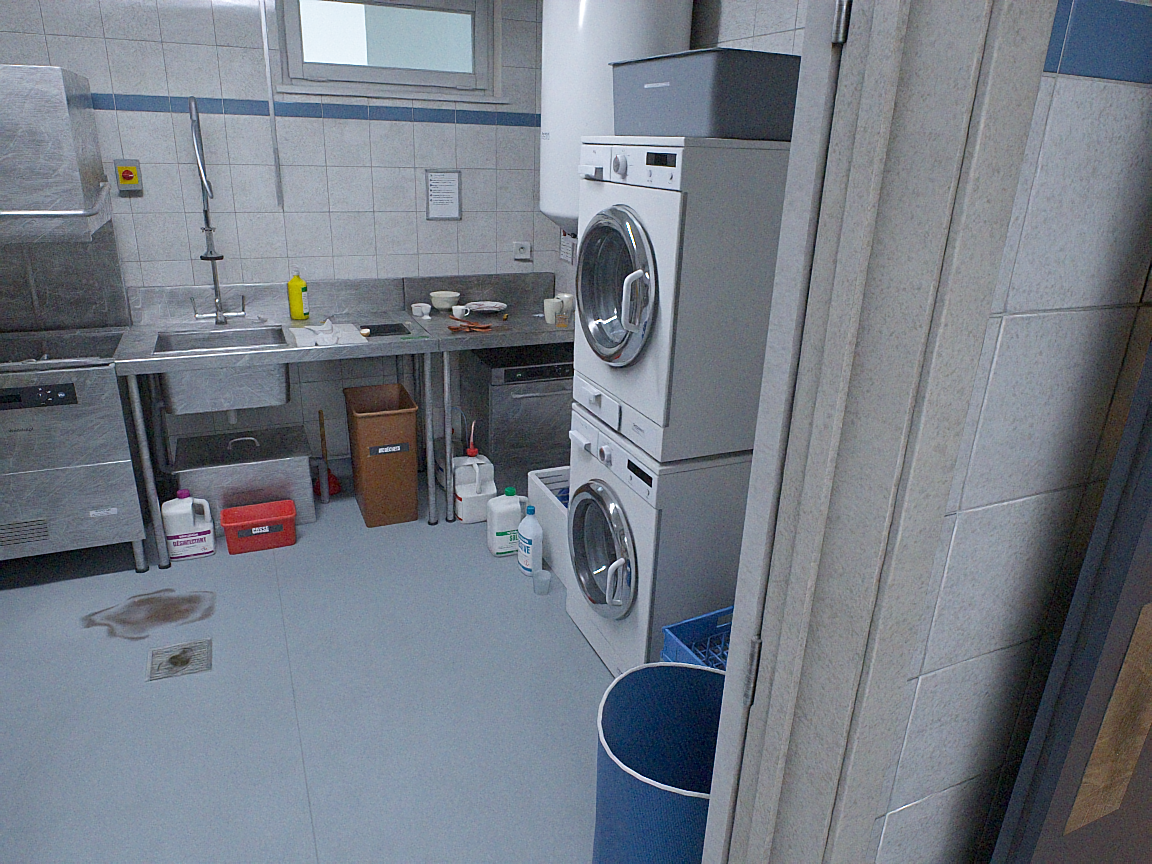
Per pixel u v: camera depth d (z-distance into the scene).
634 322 2.037
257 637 2.709
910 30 0.651
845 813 0.865
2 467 2.724
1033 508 0.827
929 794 0.943
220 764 2.157
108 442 2.839
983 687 0.910
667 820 1.374
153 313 3.360
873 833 0.920
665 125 2.032
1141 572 0.714
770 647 0.940
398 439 3.396
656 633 2.304
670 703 1.719
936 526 0.756
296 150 3.408
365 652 2.652
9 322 3.104
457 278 3.862
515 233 3.945
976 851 1.049
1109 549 0.714
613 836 1.487
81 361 2.754
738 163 1.882
